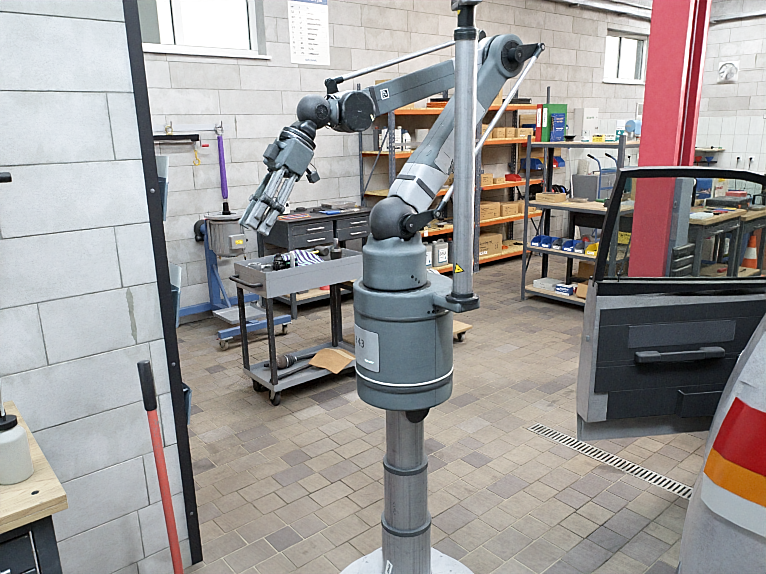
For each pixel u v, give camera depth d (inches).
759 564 48.19
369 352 66.24
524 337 183.54
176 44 189.92
